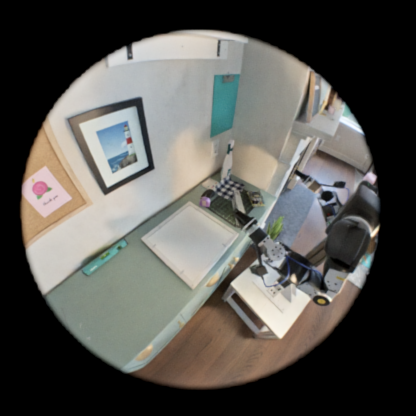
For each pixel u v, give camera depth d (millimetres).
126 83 437
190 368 965
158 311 565
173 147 737
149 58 417
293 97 689
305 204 2080
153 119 581
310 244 1668
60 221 487
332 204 675
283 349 1032
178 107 634
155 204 855
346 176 2621
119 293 600
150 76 477
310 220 1899
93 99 395
